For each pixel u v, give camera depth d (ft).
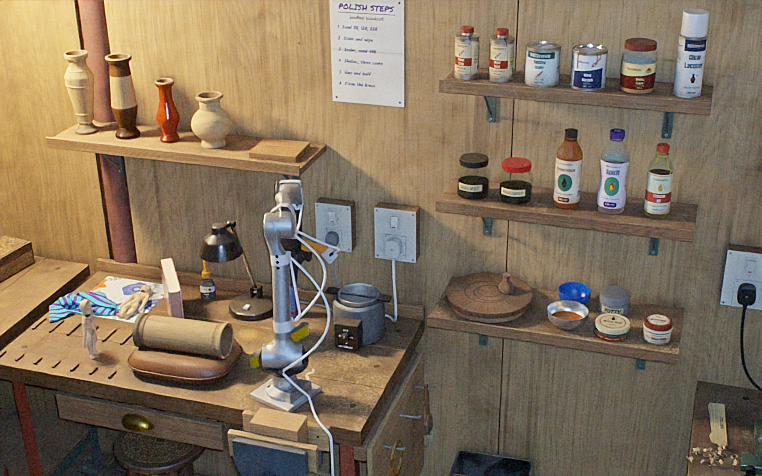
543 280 9.768
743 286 8.948
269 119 9.966
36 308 10.524
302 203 9.352
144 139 10.062
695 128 8.725
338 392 9.178
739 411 9.063
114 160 10.692
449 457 10.990
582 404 10.203
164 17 9.860
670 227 8.484
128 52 10.146
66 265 11.325
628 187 9.126
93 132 10.219
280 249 8.708
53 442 11.885
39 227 11.436
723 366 9.558
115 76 9.801
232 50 9.781
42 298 10.663
